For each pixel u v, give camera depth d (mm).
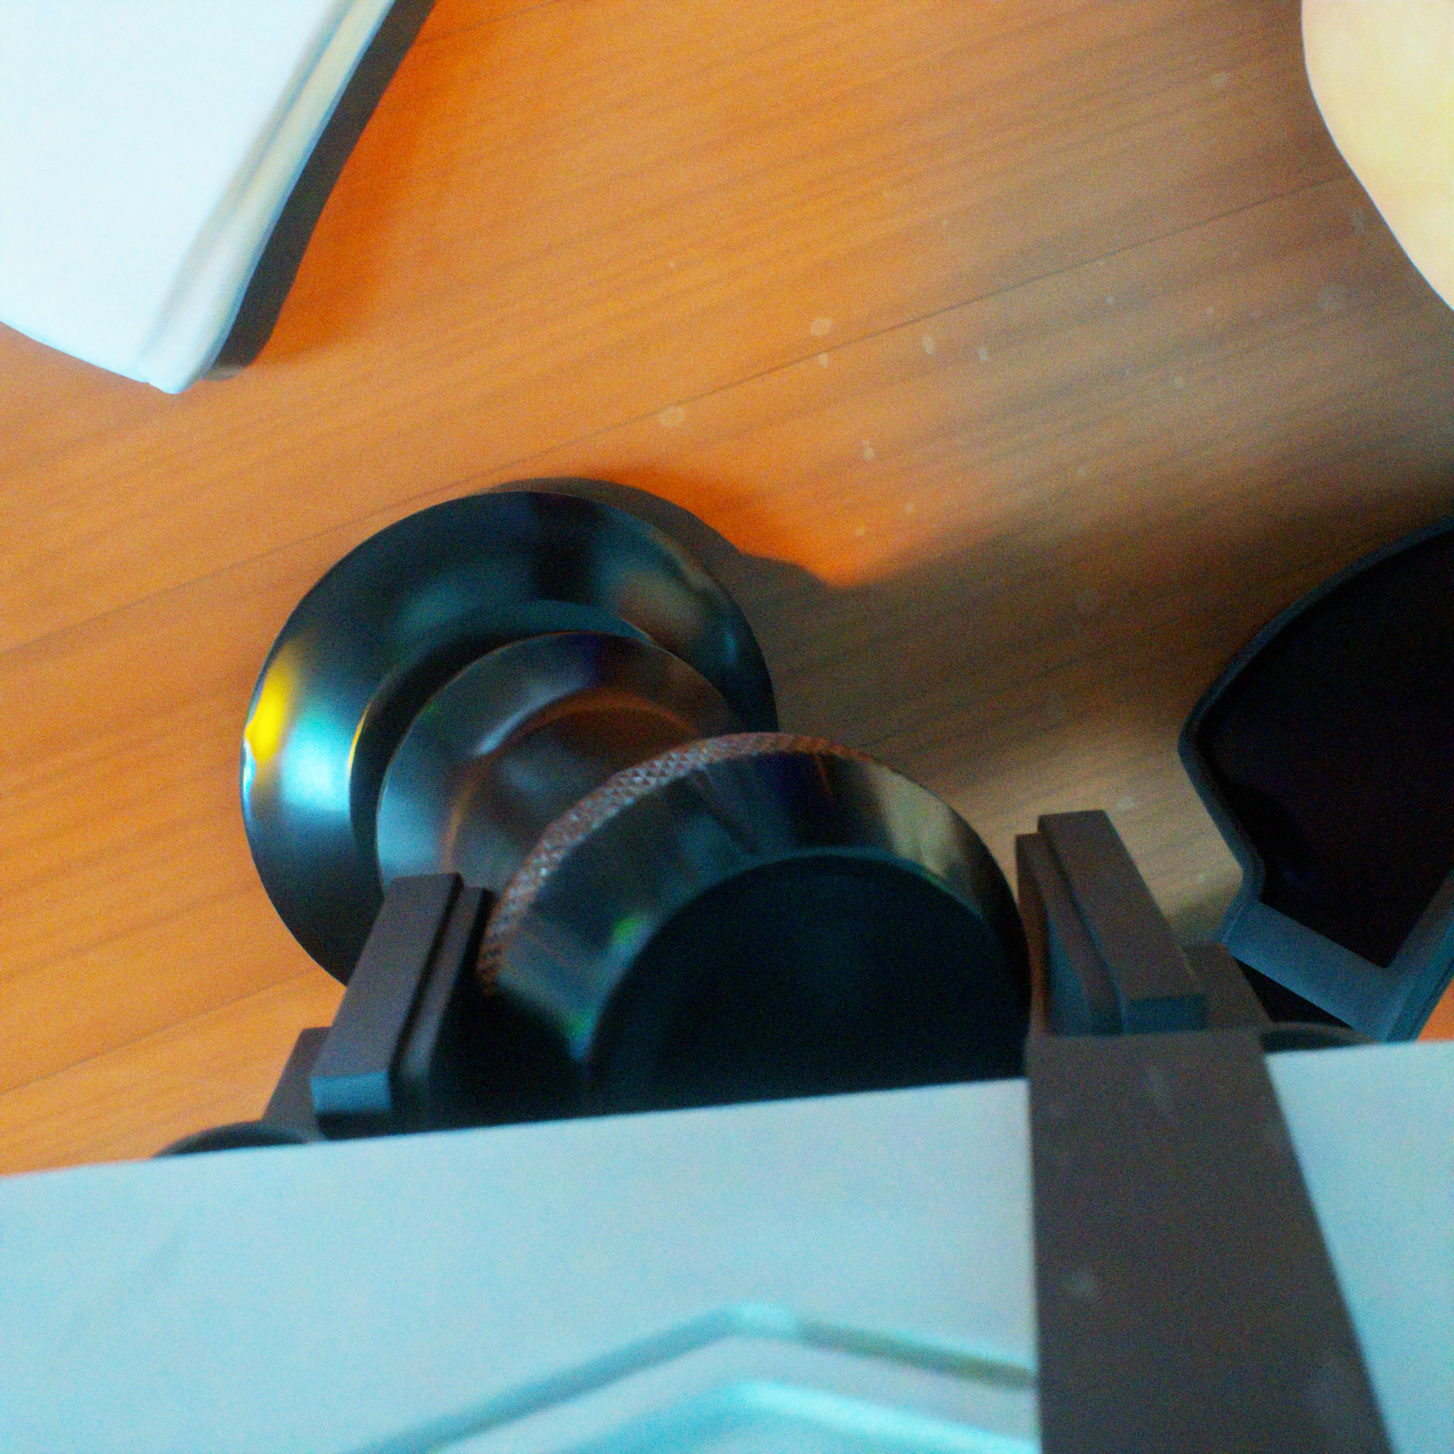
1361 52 208
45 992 223
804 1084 144
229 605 221
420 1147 93
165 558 218
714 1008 141
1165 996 129
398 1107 133
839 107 230
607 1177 88
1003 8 233
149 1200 91
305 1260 84
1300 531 260
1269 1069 89
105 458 214
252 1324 79
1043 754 255
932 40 232
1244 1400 63
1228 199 247
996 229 239
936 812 150
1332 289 254
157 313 202
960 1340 73
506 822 173
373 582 216
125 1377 77
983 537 247
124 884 224
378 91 214
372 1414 73
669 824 142
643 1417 71
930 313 239
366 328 219
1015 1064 149
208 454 217
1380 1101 88
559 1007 140
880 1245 80
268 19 198
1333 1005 209
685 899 138
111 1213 90
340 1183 90
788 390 235
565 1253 82
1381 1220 79
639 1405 71
